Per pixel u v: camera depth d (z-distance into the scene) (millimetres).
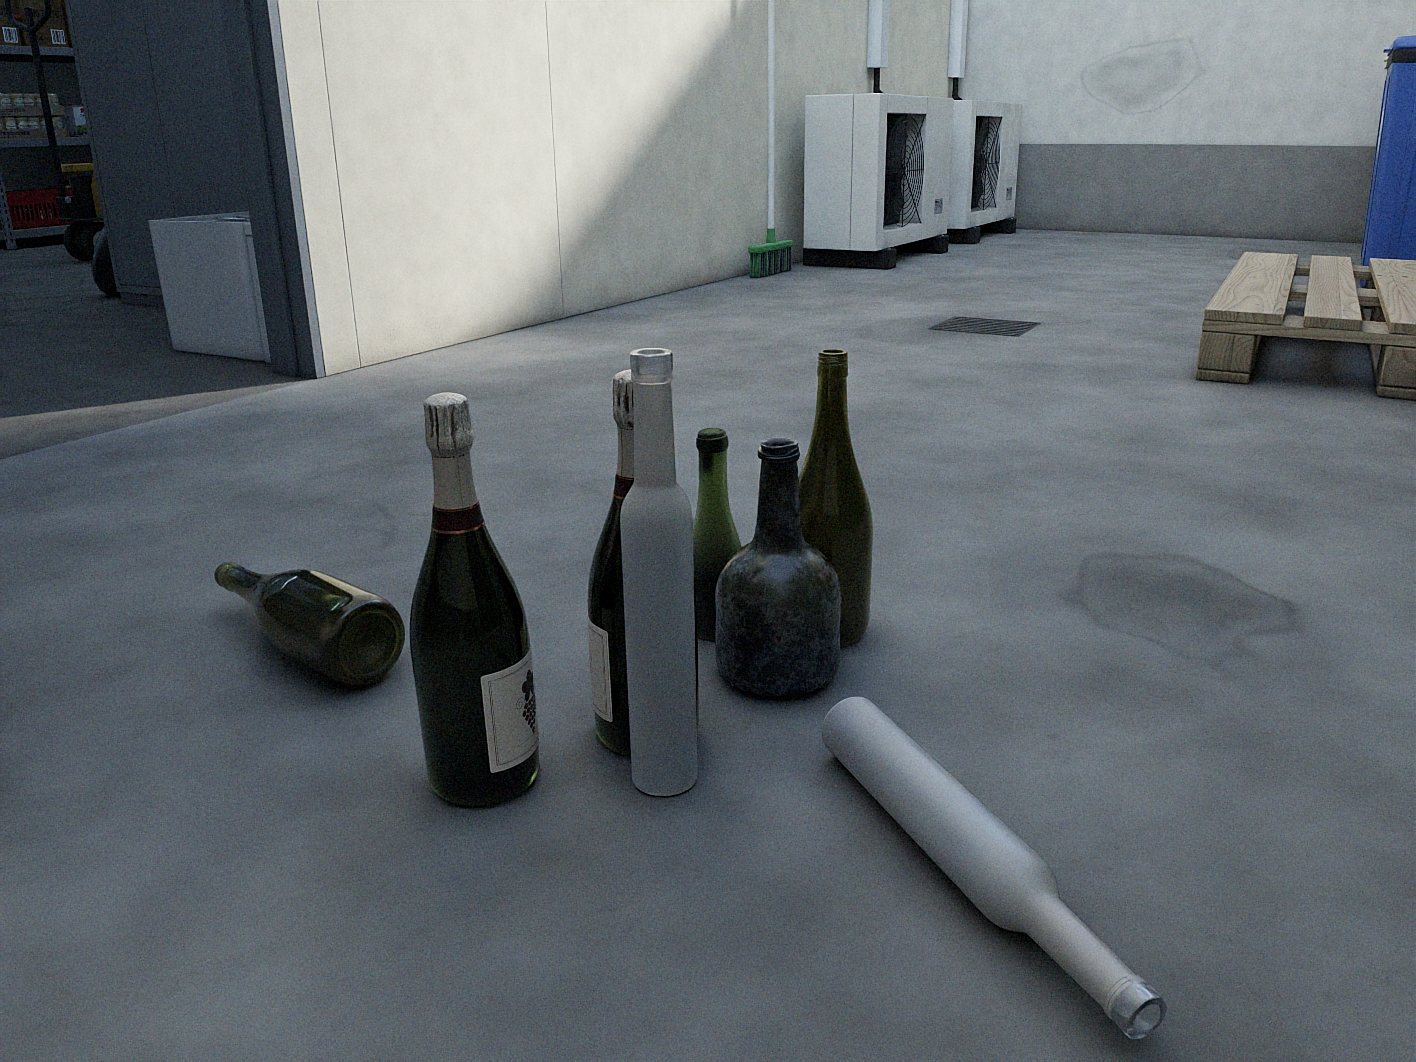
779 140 3870
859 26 4290
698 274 3543
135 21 3013
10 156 6029
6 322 3174
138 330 2954
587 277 3032
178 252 2499
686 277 3482
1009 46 5217
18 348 2737
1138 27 4899
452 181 2520
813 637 928
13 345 2783
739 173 3663
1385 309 2097
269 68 2070
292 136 2122
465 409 733
